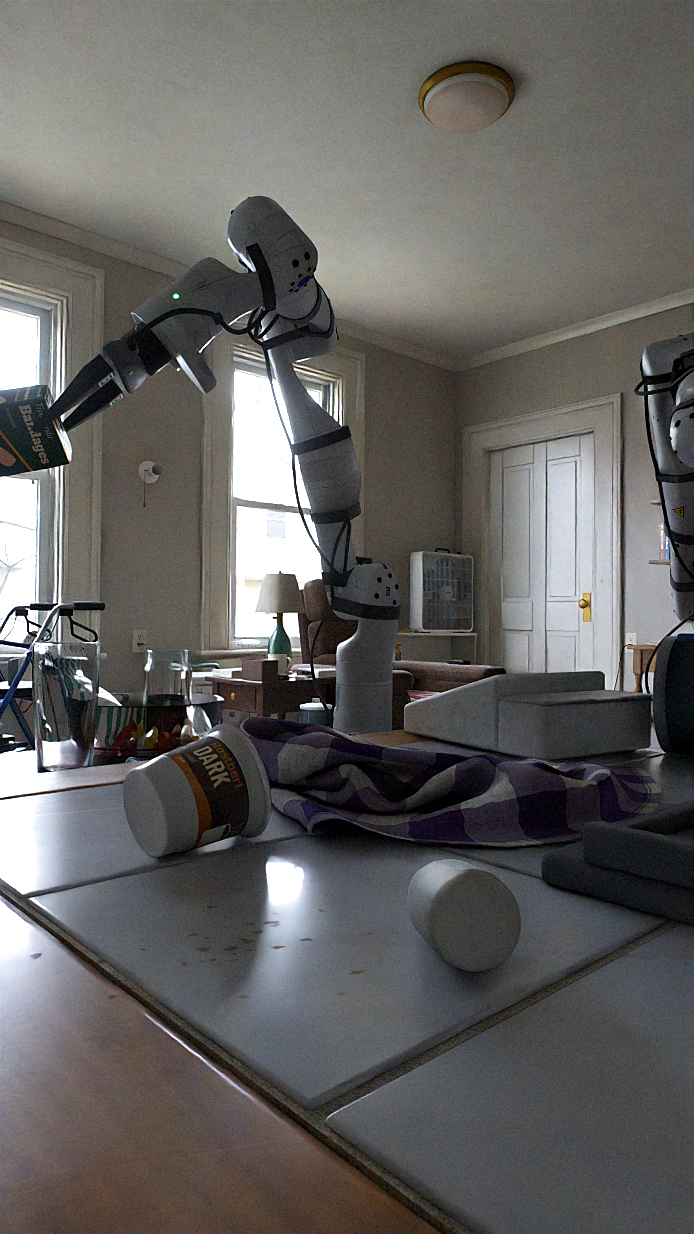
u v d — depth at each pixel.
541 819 0.356
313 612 3.994
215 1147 0.142
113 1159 0.139
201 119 2.911
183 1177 0.134
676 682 0.551
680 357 1.078
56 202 3.501
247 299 0.854
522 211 3.542
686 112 2.844
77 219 3.649
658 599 4.494
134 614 3.963
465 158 3.142
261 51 2.560
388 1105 0.155
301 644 4.054
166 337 0.794
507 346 5.250
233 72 2.659
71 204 3.517
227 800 0.318
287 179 3.304
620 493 4.654
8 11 2.398
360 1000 0.199
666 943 0.236
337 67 2.631
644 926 0.249
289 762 0.408
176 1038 0.180
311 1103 0.157
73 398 0.798
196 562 4.205
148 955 0.224
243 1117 0.151
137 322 0.869
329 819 0.338
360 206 3.514
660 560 4.271
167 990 0.203
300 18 2.418
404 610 5.275
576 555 4.939
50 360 3.762
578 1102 0.157
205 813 0.312
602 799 0.379
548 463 5.102
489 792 0.359
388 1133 0.147
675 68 2.618
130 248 3.908
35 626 3.695
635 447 4.613
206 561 4.212
